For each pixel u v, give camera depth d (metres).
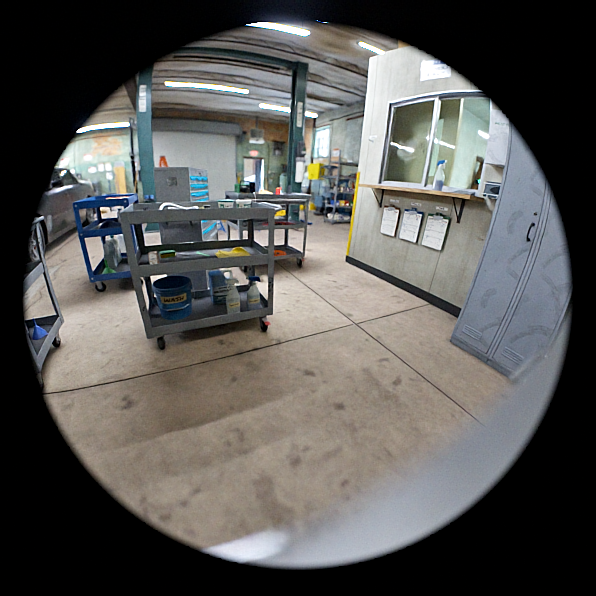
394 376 1.388
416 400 1.225
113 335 1.553
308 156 10.487
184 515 0.688
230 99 7.724
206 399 1.161
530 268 1.192
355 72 4.871
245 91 6.517
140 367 1.312
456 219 1.962
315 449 0.965
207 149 10.200
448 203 1.999
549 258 1.085
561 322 1.072
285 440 0.996
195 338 1.606
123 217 1.061
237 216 1.319
